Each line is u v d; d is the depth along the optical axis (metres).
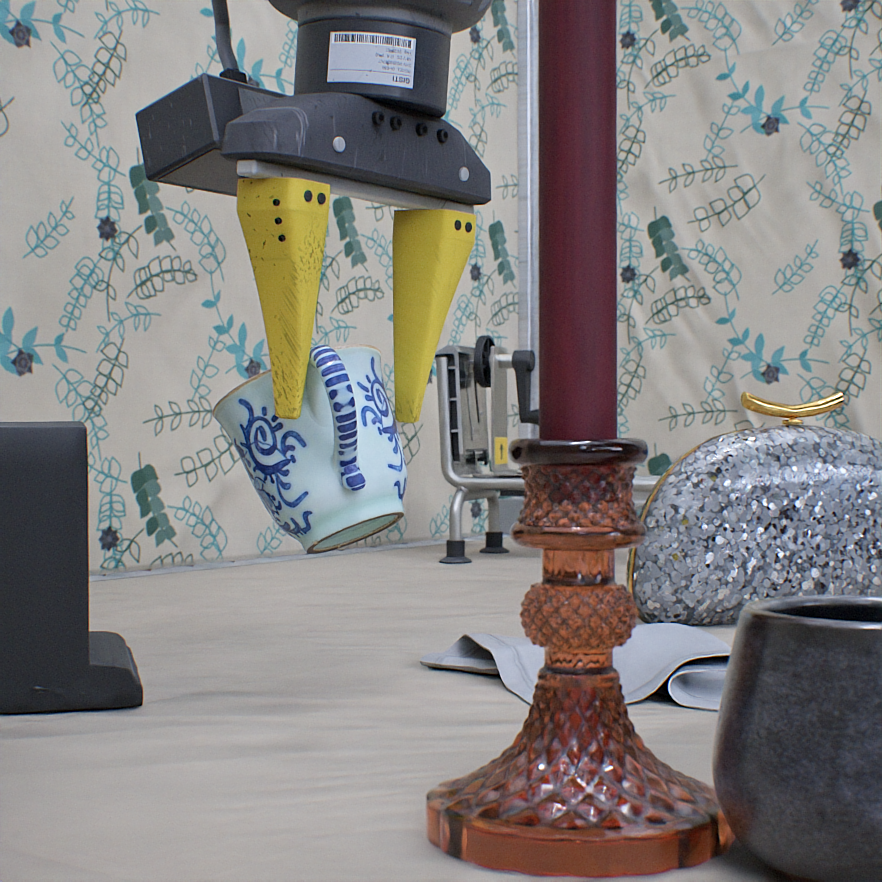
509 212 1.648
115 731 0.601
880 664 0.378
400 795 0.498
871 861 0.376
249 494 1.347
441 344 1.558
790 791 0.383
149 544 1.259
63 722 0.619
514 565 1.272
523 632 0.875
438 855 0.430
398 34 0.619
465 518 1.591
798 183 1.509
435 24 0.629
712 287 1.566
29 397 1.165
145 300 1.254
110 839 0.447
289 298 0.611
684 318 1.586
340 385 0.609
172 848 0.437
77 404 1.201
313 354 0.617
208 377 1.308
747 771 0.394
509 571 1.223
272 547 1.370
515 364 1.321
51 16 1.179
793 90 1.511
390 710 0.643
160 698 0.672
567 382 0.435
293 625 0.907
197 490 1.299
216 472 1.316
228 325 1.326
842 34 1.480
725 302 1.558
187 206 1.289
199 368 1.300
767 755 0.389
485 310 1.616
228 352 1.327
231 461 1.330
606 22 0.436
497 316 1.632
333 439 0.640
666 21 1.594
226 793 0.501
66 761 0.549
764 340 1.533
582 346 0.434
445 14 0.632
